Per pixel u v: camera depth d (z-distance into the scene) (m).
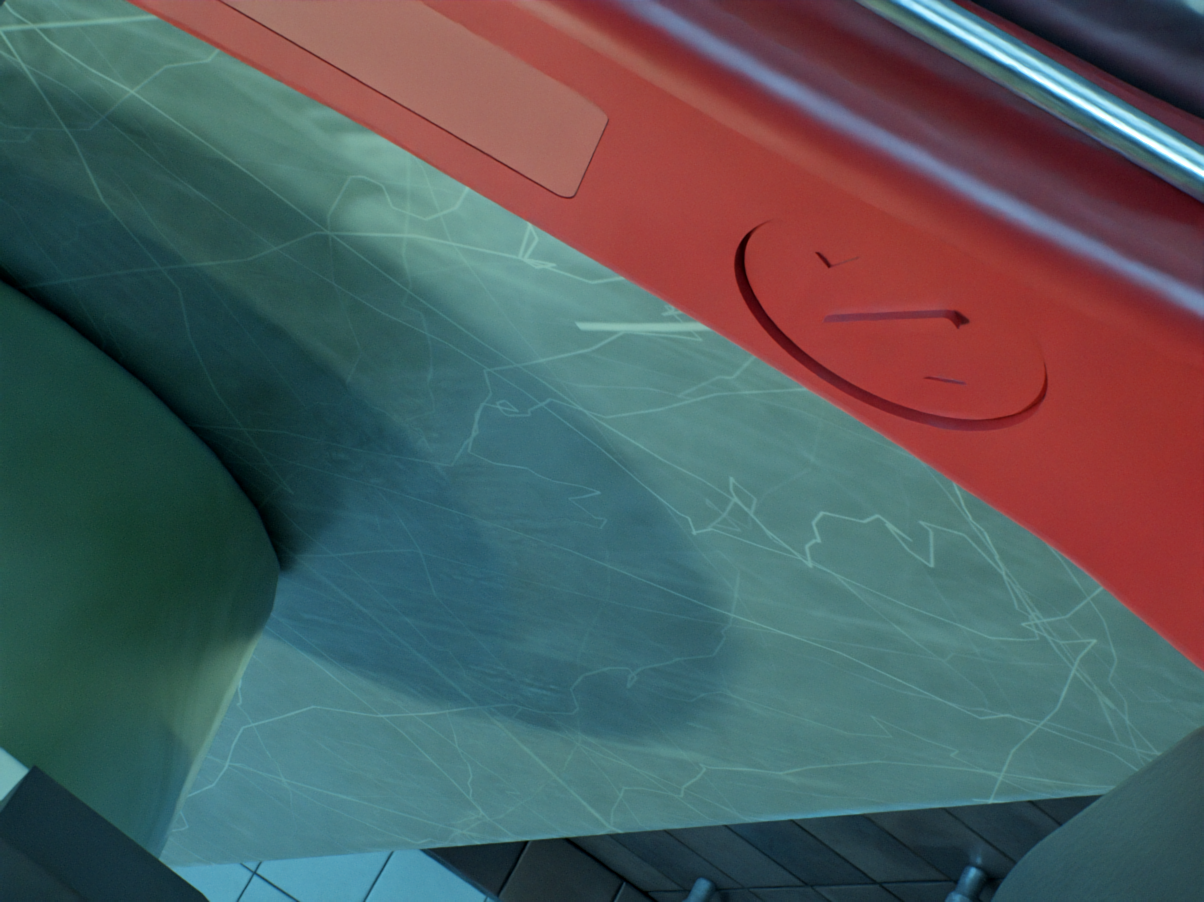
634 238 0.186
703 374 0.233
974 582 0.242
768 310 0.187
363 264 0.247
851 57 0.166
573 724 0.331
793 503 0.246
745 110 0.166
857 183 0.166
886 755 0.289
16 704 0.283
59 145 0.258
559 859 3.663
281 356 0.276
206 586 0.308
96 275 0.281
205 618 0.309
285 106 0.228
